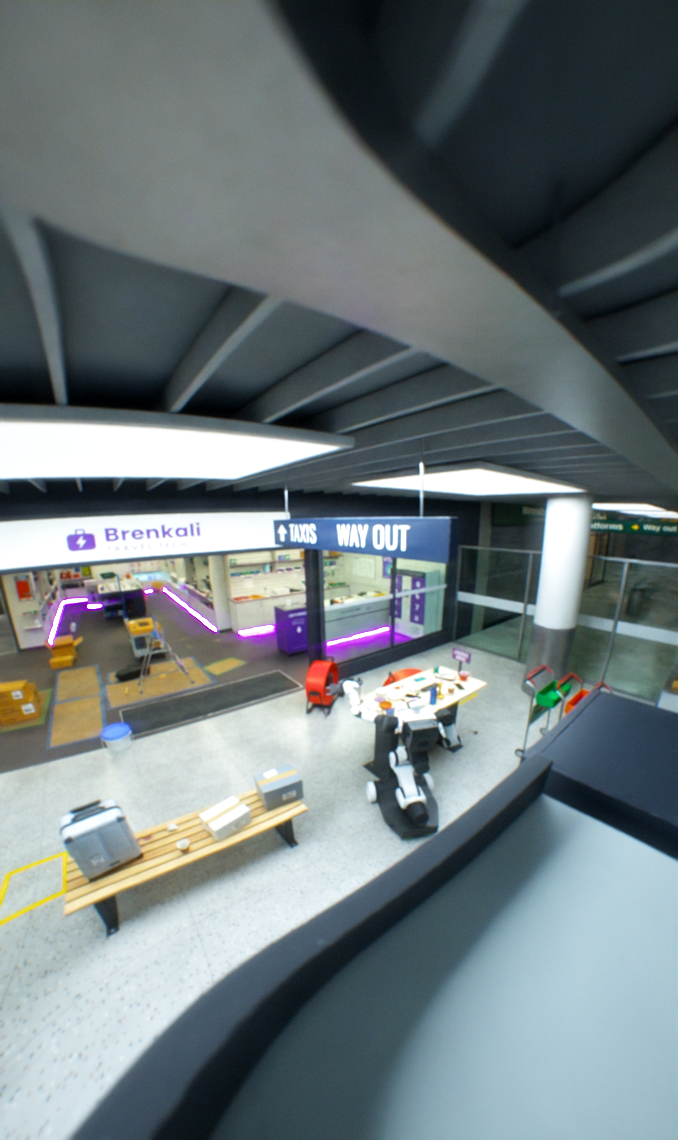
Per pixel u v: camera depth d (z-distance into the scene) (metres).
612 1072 0.439
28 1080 1.216
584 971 0.524
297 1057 0.443
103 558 3.045
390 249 0.277
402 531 1.831
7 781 2.802
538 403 0.738
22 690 3.879
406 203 0.223
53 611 8.424
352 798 2.925
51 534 2.745
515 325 0.410
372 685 5.176
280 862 2.233
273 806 2.342
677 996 0.500
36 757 3.223
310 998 0.497
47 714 4.106
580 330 0.436
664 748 1.158
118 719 4.130
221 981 0.433
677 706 2.787
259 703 4.662
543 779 0.980
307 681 4.242
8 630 7.619
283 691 5.010
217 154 0.189
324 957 0.489
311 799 2.916
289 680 5.369
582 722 1.415
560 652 4.332
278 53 0.155
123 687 5.013
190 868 2.129
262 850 2.340
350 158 0.191
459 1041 0.454
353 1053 0.445
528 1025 0.468
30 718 3.949
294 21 0.153
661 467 1.424
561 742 1.289
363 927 0.542
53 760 3.211
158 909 1.786
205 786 3.043
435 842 0.725
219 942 1.612
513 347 0.477
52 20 0.153
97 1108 0.350
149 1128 0.339
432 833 2.451
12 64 0.164
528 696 4.653
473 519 6.586
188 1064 0.366
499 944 0.573
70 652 5.971
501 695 4.730
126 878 1.686
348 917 0.543
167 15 0.149
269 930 1.698
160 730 3.946
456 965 0.542
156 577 12.468
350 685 2.775
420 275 0.317
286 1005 0.454
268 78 0.161
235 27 0.150
